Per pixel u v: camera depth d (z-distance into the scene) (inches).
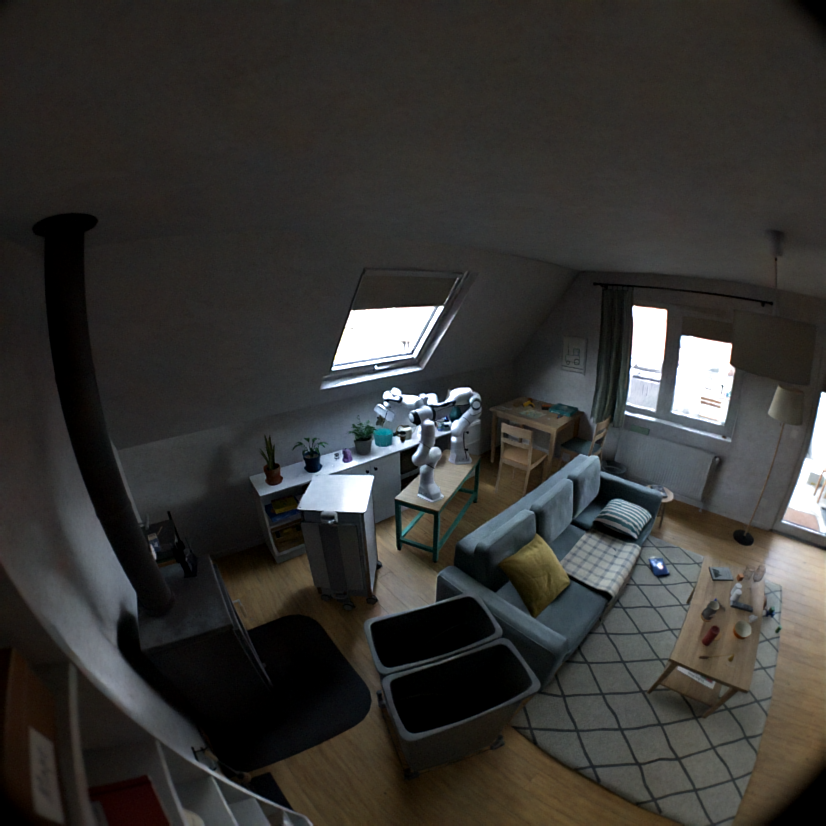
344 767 39.55
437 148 27.09
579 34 8.97
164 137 17.37
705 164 17.97
